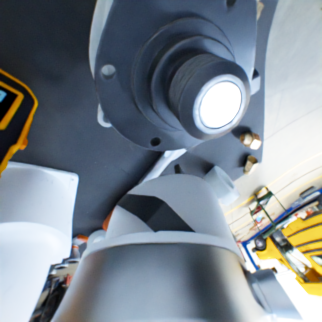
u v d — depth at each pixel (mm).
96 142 187
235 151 283
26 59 111
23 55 109
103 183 236
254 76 147
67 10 101
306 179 4386
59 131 160
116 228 73
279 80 1411
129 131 64
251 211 3683
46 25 103
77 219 279
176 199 74
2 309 116
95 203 262
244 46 51
